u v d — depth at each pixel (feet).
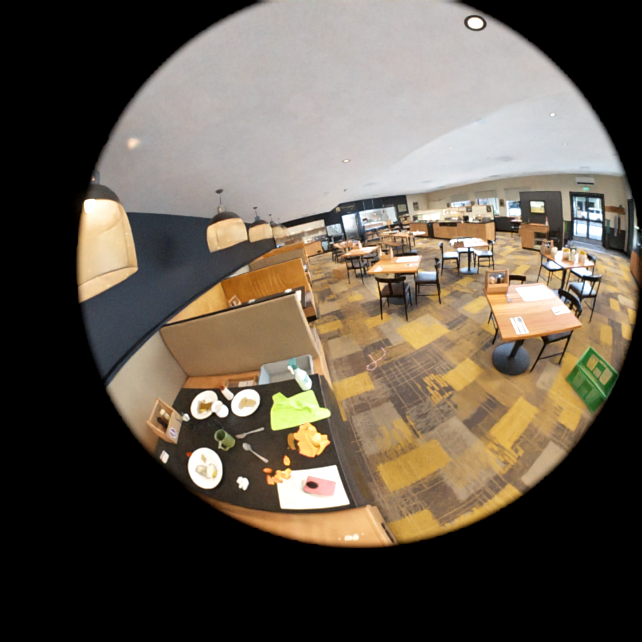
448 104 2.893
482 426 2.269
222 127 2.178
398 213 40.394
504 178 19.683
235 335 3.951
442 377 4.520
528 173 13.677
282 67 1.286
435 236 27.709
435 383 4.383
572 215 9.691
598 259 4.564
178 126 1.209
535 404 1.815
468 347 5.368
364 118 3.808
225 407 1.897
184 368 3.340
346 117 3.622
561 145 3.554
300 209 21.339
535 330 2.359
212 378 3.732
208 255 8.473
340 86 2.239
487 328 5.897
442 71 1.610
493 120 4.495
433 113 3.508
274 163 5.511
